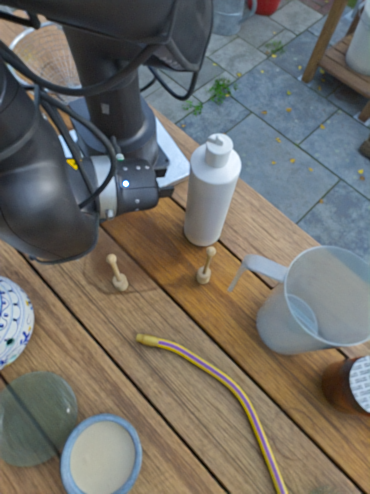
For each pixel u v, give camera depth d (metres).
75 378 0.472
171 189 0.445
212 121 1.827
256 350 0.498
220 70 1.989
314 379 0.486
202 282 0.529
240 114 1.856
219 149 0.374
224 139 0.380
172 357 0.489
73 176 0.380
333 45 1.939
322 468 0.443
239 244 0.566
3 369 0.472
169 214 0.582
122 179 0.410
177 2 0.209
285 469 0.440
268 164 1.729
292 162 1.739
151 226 0.571
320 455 0.448
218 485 0.431
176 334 0.502
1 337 0.420
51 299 0.514
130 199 0.414
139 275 0.536
